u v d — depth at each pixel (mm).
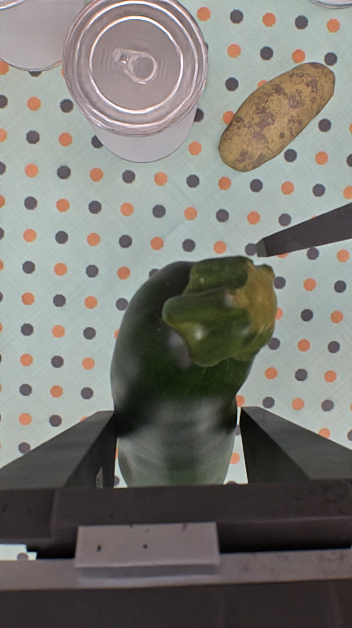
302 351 425
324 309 421
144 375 114
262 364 425
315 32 392
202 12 387
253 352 105
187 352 107
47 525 89
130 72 289
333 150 404
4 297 411
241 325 95
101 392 424
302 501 87
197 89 292
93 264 410
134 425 149
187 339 104
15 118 393
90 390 423
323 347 425
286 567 83
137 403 130
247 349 105
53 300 412
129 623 77
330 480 90
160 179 403
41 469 108
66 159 398
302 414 432
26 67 377
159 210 406
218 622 77
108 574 81
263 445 144
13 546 440
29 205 402
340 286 419
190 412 124
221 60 392
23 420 425
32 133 395
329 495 88
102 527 84
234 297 92
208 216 408
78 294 413
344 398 432
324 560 84
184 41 288
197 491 89
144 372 113
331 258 416
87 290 412
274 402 430
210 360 102
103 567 79
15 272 408
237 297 92
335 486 89
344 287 419
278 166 404
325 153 404
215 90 395
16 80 389
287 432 140
